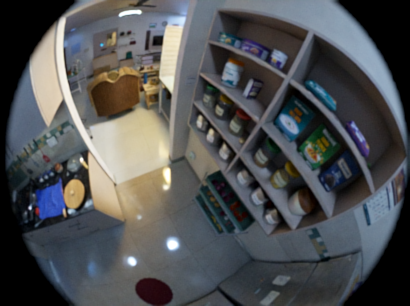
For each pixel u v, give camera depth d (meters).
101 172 1.095
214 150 0.975
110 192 1.173
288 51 0.390
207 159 1.473
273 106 0.432
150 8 1.923
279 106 0.464
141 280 0.879
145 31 3.281
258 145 0.764
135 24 2.702
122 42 3.115
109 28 2.109
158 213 1.502
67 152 0.682
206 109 0.870
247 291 0.667
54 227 0.382
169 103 2.923
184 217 1.562
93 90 1.433
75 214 0.524
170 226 1.444
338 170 0.313
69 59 1.784
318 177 0.408
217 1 0.425
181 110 1.259
